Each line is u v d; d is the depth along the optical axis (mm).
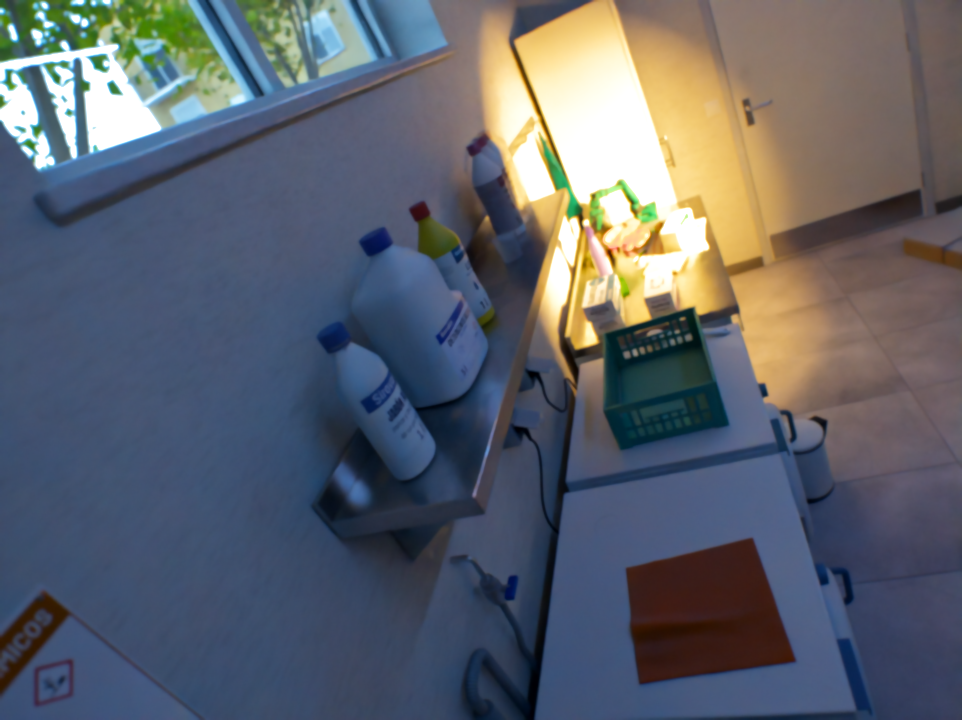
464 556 1061
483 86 2135
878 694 1561
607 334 1871
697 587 1150
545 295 2143
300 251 918
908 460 2128
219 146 787
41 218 560
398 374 929
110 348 593
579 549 1369
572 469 1620
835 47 3034
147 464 596
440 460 815
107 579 530
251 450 726
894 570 1822
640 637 1109
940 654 1571
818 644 962
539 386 1808
